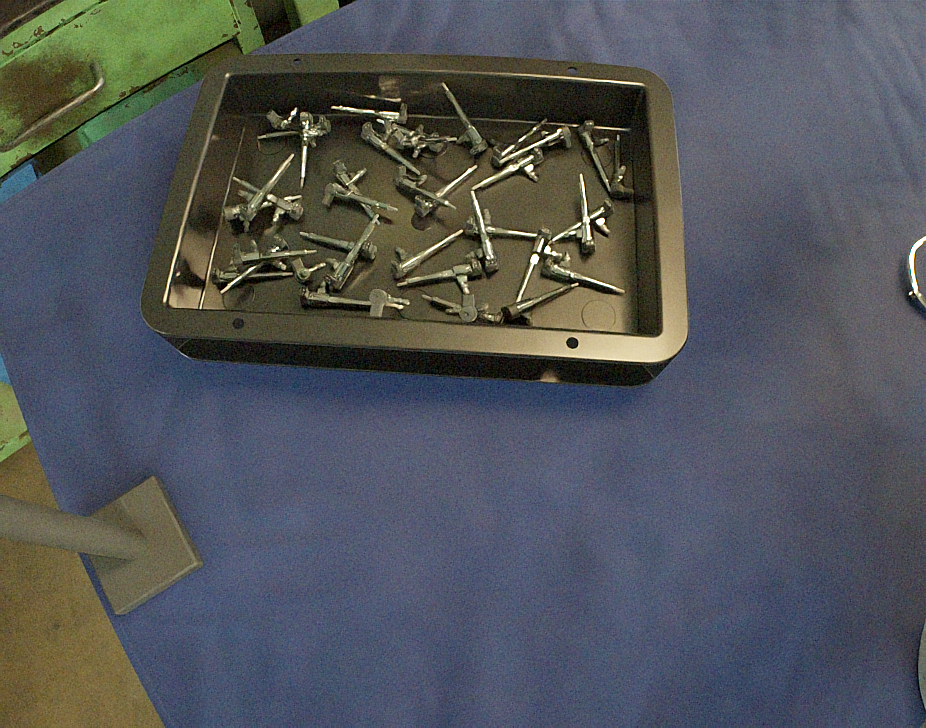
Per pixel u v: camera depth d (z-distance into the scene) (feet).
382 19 1.635
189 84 3.673
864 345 1.339
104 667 3.462
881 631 1.156
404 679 1.160
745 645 1.162
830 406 1.299
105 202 1.483
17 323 1.392
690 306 1.372
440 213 1.391
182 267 1.246
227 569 1.225
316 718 1.139
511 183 1.411
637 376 1.276
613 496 1.256
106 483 1.277
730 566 1.209
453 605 1.200
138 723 3.365
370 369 1.290
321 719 1.138
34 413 1.325
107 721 3.364
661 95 1.316
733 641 1.165
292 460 1.288
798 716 1.115
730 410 1.302
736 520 1.235
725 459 1.272
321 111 1.472
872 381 1.314
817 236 1.421
